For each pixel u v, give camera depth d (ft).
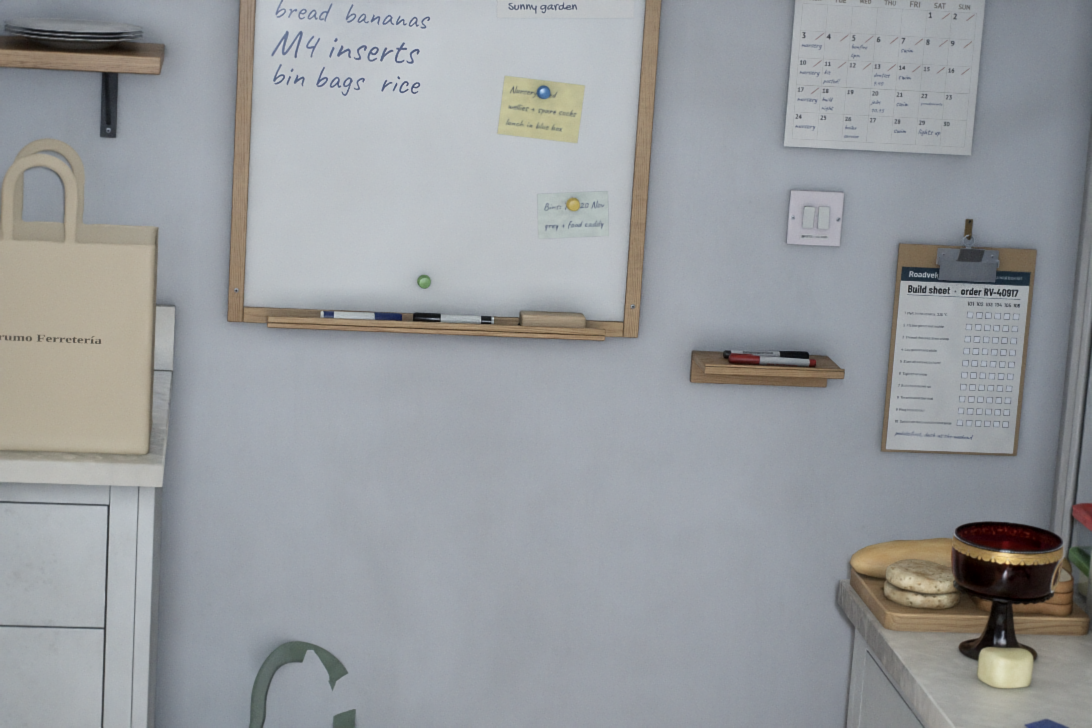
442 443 14.044
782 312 14.111
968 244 14.152
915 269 14.109
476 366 13.981
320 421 13.945
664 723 14.499
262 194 13.629
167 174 13.596
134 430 11.940
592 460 14.155
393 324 13.632
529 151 13.741
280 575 14.088
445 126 13.666
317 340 13.857
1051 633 10.111
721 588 14.381
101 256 11.767
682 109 13.831
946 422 14.299
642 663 14.416
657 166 13.877
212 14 13.460
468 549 14.176
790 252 14.050
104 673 12.867
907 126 13.949
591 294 13.930
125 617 12.072
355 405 13.949
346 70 13.551
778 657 14.498
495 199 13.772
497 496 14.136
